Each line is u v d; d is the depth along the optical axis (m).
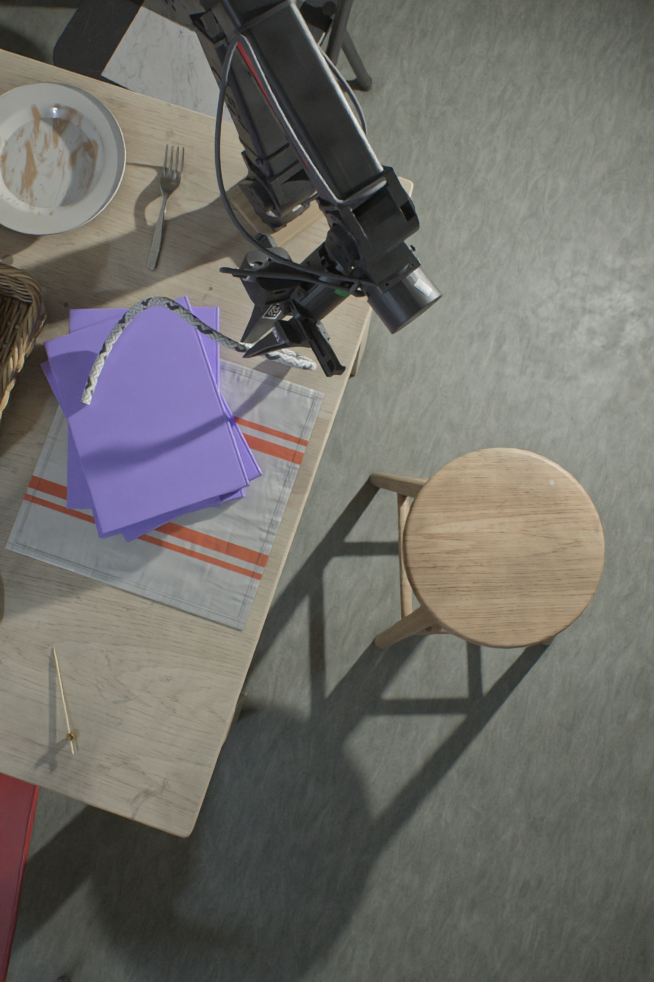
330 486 1.872
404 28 1.986
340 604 1.844
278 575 1.106
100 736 1.085
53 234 1.137
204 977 1.764
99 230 1.156
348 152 0.821
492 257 1.926
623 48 1.979
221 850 1.791
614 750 1.809
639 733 1.813
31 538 1.111
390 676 1.828
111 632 1.098
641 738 1.812
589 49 1.979
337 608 1.843
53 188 1.158
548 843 1.790
